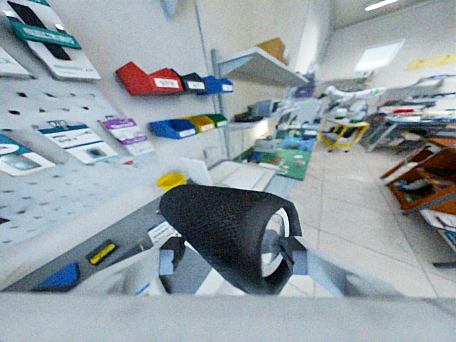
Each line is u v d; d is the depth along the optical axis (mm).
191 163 528
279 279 64
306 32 1454
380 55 2684
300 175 801
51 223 335
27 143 273
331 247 937
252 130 1262
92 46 293
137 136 385
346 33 2659
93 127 331
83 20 271
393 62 2607
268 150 1175
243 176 649
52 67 232
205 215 76
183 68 481
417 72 2544
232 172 720
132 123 360
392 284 732
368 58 2789
